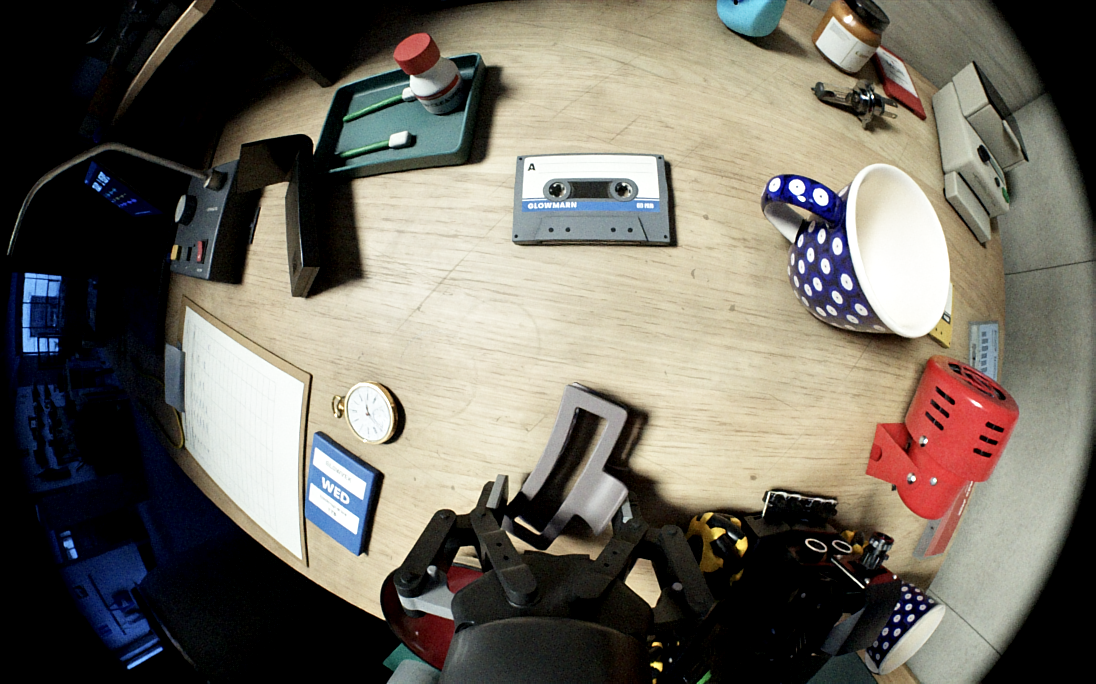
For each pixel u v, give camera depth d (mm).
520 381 227
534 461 226
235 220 245
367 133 241
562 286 224
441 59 187
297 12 157
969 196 146
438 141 232
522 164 218
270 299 258
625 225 207
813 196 125
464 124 210
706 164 211
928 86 163
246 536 775
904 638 93
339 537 240
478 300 231
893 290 150
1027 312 117
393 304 239
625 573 142
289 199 226
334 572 253
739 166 208
